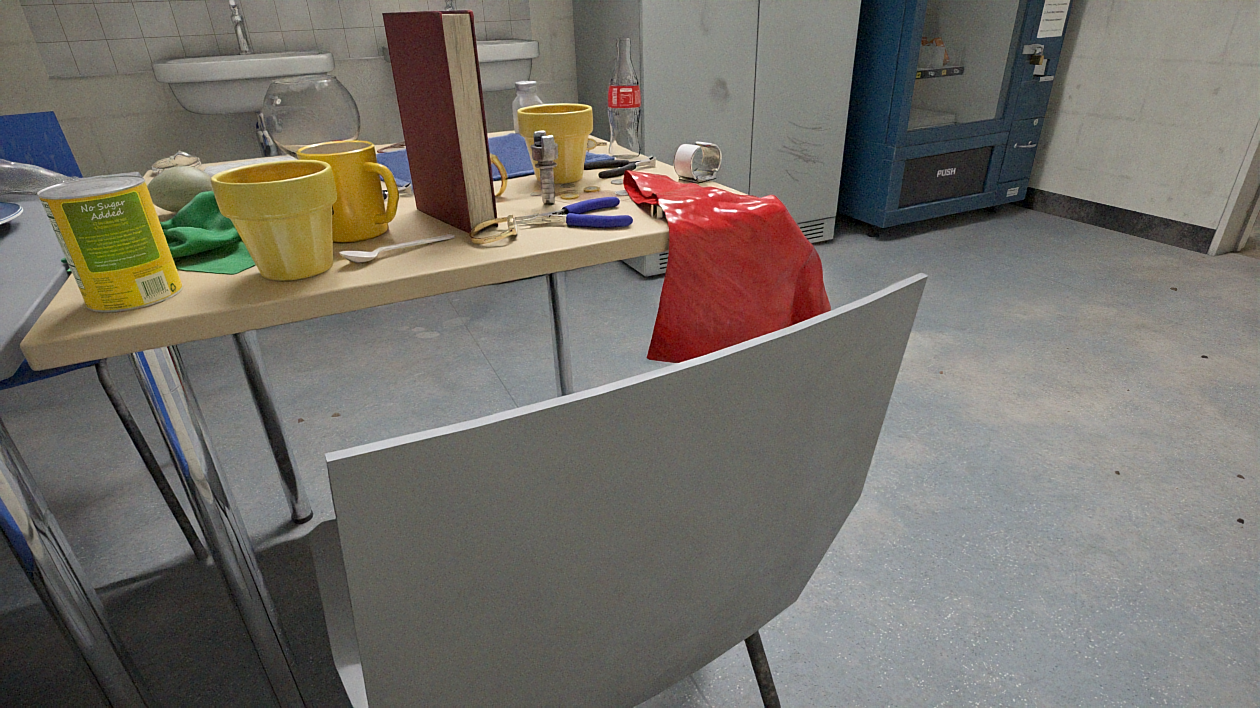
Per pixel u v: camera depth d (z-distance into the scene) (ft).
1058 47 9.356
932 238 9.621
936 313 7.405
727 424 1.218
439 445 0.931
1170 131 8.760
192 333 1.933
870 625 3.800
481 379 6.443
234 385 6.501
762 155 8.462
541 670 1.370
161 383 2.106
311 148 2.456
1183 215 8.839
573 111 3.211
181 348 7.264
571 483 1.093
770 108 8.233
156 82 7.250
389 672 1.163
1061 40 9.325
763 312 2.659
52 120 4.353
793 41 7.991
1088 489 4.755
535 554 1.153
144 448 4.114
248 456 5.452
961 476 4.928
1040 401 5.776
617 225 2.492
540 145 2.698
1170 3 8.453
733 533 1.453
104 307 1.942
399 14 2.372
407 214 2.767
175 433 2.186
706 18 7.425
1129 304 7.443
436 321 7.663
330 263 2.211
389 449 0.901
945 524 4.494
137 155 7.440
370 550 0.988
